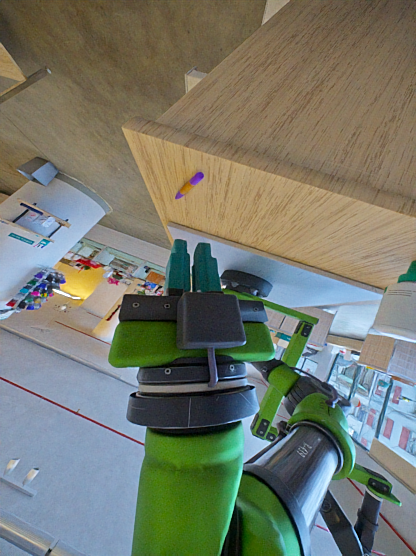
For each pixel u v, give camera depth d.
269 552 0.068
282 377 0.337
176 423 0.076
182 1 0.634
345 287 0.389
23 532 1.641
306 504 0.109
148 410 0.082
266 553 0.068
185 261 0.156
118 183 2.004
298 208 0.240
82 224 2.556
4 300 2.198
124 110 1.121
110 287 12.163
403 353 3.440
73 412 3.243
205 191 0.277
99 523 2.012
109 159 1.650
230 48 0.699
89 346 6.443
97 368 4.961
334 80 0.280
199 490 0.070
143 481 0.078
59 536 1.808
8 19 0.882
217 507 0.068
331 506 0.415
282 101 0.261
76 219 2.447
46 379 3.950
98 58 0.900
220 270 0.642
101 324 7.657
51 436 2.764
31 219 2.093
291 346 0.513
